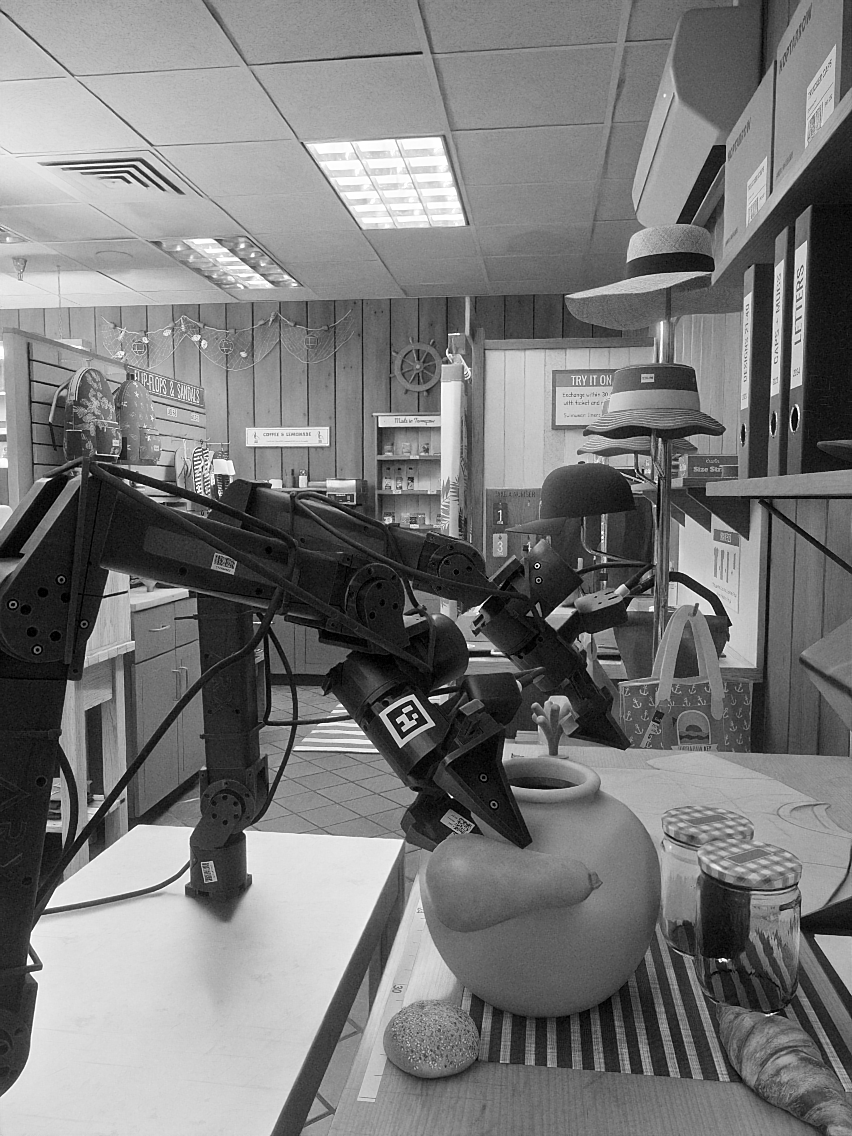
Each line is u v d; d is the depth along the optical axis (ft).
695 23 7.207
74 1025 2.399
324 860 3.491
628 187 13.443
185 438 15.447
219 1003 2.504
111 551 1.831
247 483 2.971
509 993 2.353
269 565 2.087
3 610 1.649
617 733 3.071
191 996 2.539
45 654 1.704
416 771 2.261
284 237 16.051
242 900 3.144
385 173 12.878
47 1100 2.101
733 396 8.153
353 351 21.072
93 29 8.916
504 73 9.830
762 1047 2.129
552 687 3.082
